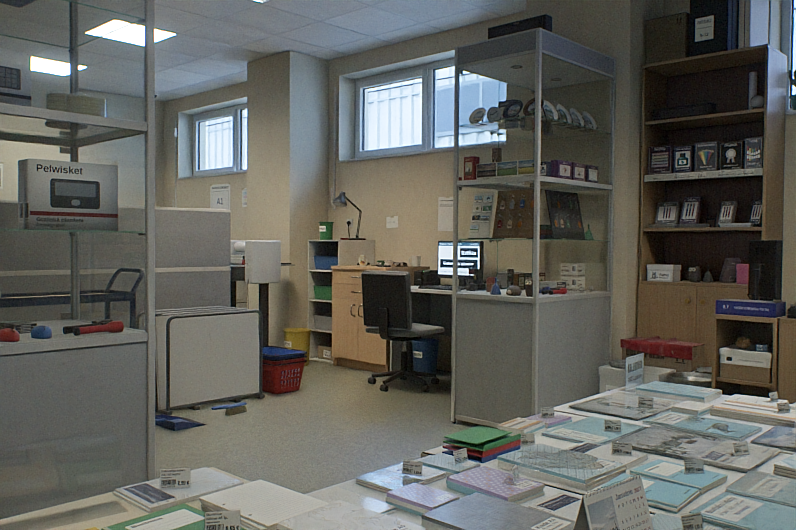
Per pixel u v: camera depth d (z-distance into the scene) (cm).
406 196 666.3
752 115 438.7
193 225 585.7
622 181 469.5
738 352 388.1
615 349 474.4
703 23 449.7
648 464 213.1
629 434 253.7
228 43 677.9
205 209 593.3
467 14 587.6
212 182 884.0
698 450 229.6
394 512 178.8
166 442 400.8
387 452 384.5
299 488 326.9
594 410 285.9
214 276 600.9
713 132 476.6
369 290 547.5
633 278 476.0
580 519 146.3
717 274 476.2
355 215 712.8
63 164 223.6
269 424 442.3
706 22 448.5
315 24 617.3
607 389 438.3
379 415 467.5
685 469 203.5
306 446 394.8
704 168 451.7
